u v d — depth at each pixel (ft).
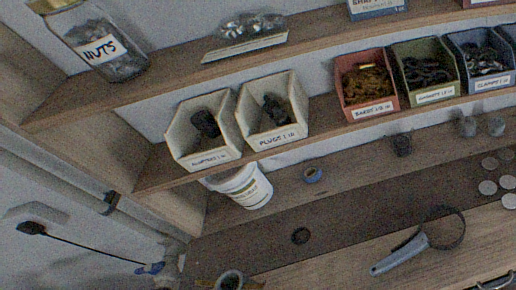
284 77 1.949
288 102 2.120
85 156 1.437
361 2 1.445
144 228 2.319
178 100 1.819
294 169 2.652
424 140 2.800
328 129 1.943
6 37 1.148
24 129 1.159
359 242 2.201
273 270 2.070
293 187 2.525
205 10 1.485
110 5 1.287
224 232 2.272
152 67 1.384
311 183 2.544
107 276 2.931
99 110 1.242
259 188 2.301
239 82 1.898
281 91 2.026
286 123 1.862
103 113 1.605
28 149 1.636
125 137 1.735
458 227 2.247
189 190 2.254
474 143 2.757
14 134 1.536
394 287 1.990
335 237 2.222
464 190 2.444
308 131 1.943
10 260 2.248
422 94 1.967
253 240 2.222
